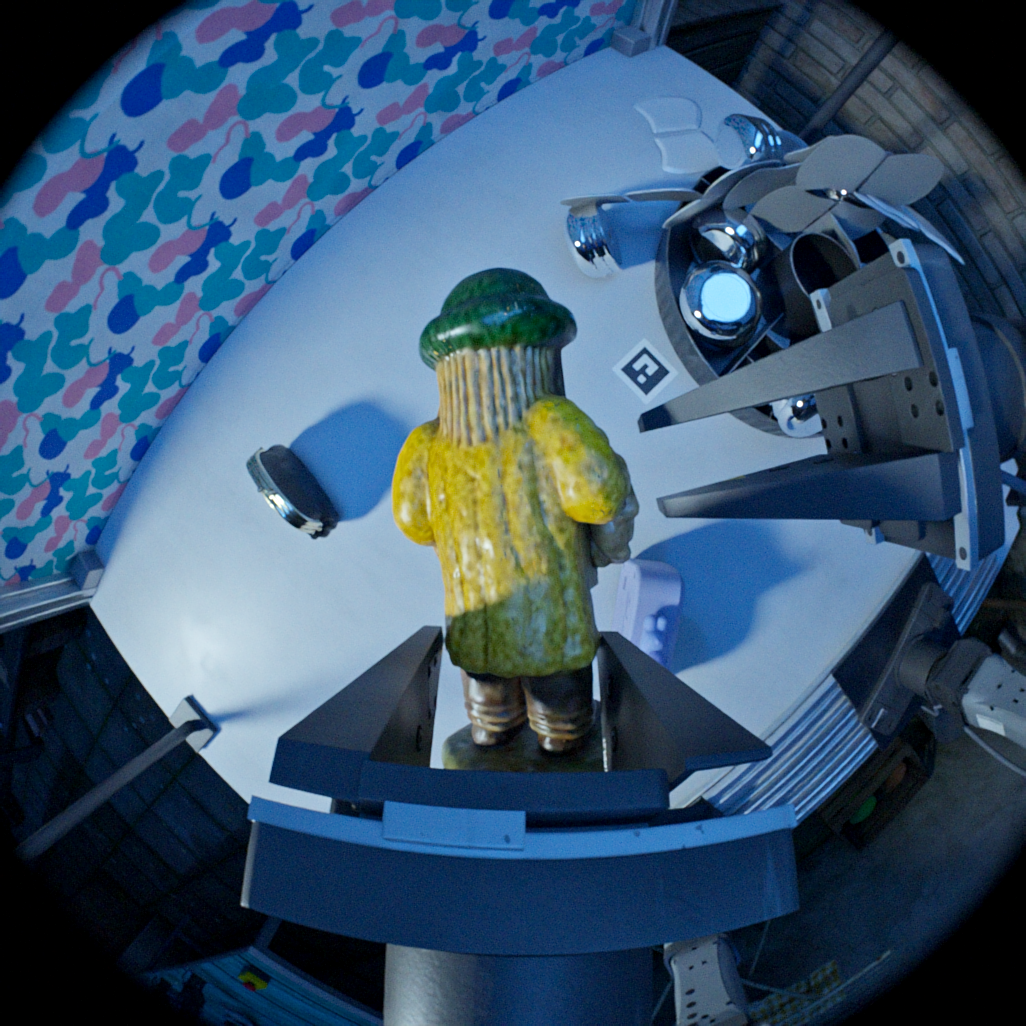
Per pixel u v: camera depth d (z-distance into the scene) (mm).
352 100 301
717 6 457
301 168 339
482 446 151
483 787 71
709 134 434
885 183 254
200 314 395
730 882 59
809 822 1363
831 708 475
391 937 53
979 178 450
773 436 458
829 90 633
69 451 341
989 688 257
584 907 59
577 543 156
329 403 466
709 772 483
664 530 467
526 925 56
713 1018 165
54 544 394
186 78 156
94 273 234
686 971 252
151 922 1409
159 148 195
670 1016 1014
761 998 849
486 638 154
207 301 390
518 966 53
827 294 146
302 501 414
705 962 259
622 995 51
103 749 1427
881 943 702
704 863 63
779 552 465
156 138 185
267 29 165
